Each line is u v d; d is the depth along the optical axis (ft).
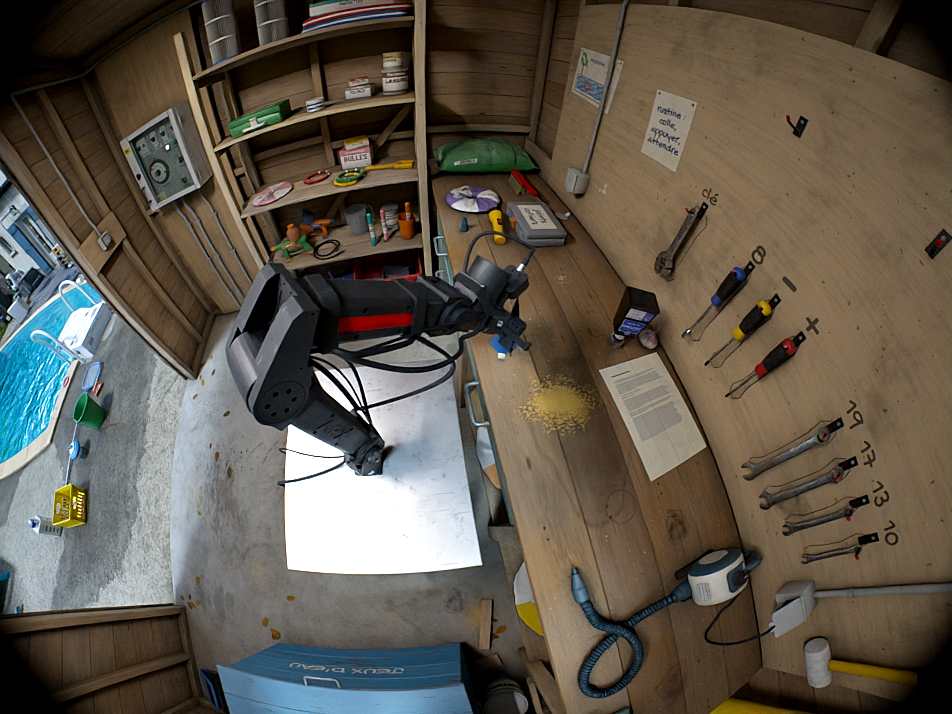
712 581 1.050
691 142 1.558
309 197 3.502
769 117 0.847
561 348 2.400
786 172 0.915
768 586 1.031
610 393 2.190
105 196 1.860
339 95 3.217
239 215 3.266
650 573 1.414
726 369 1.757
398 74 2.772
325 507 1.553
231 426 4.378
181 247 3.949
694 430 2.017
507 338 1.818
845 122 0.397
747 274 1.447
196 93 1.582
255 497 3.755
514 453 1.904
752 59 0.709
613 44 1.726
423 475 1.742
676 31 1.085
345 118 3.580
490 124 4.162
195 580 2.549
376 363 0.905
